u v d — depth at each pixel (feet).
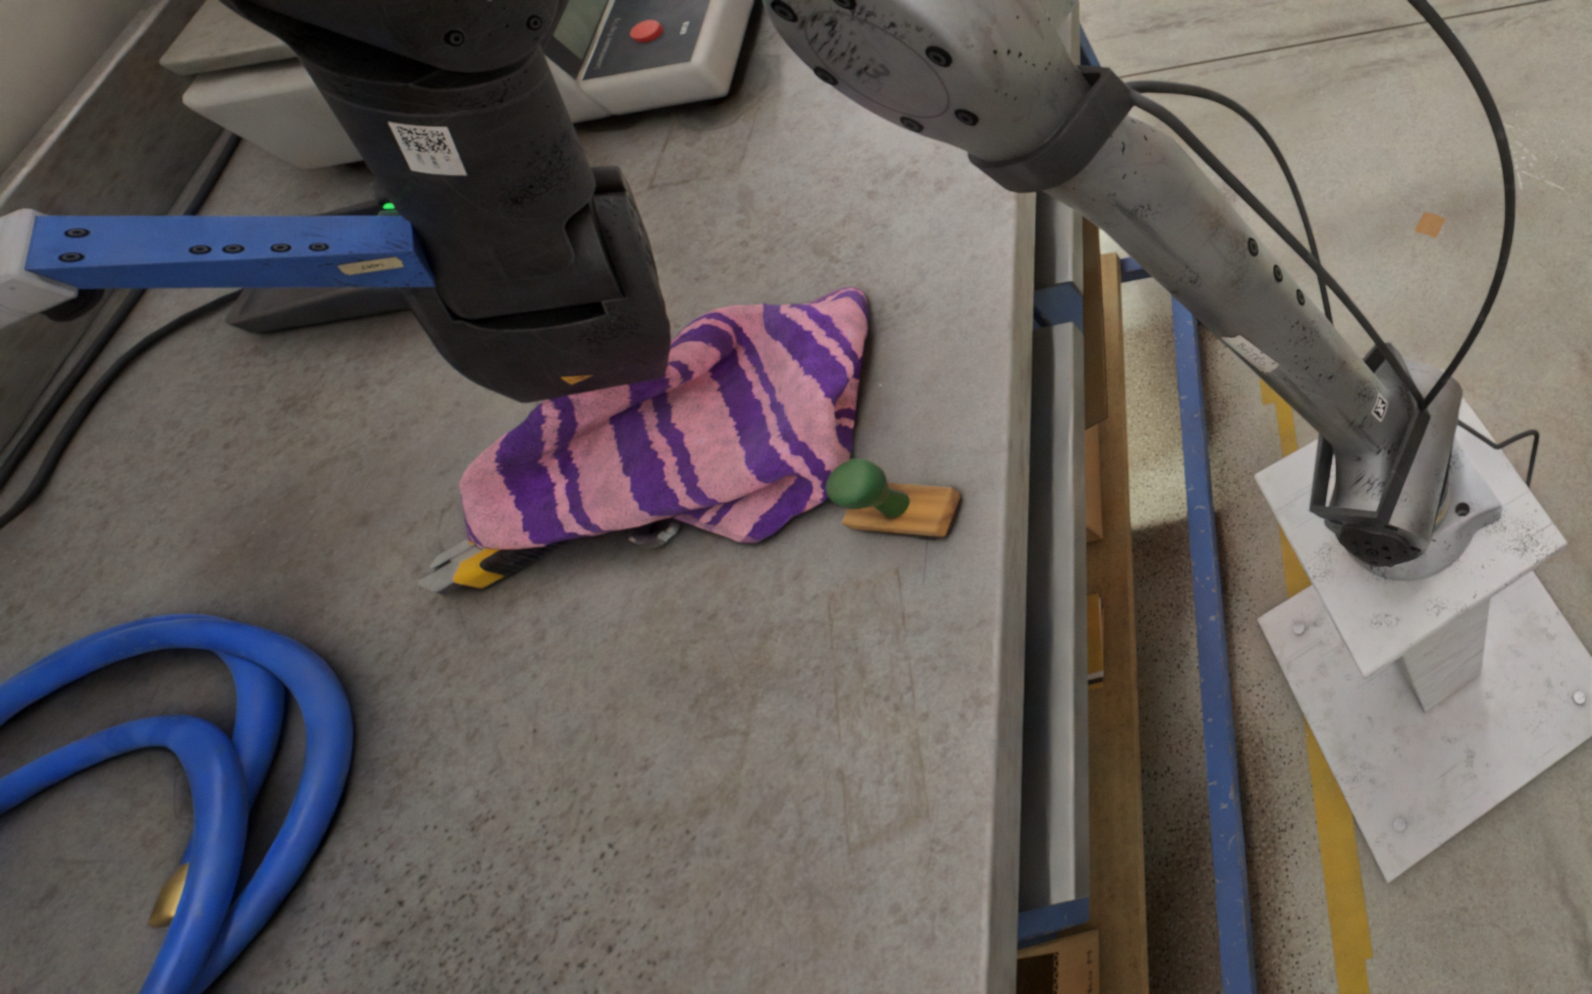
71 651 1.533
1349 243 5.437
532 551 1.647
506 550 1.624
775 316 1.795
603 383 1.514
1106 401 2.895
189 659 1.610
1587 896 3.637
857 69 0.779
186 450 1.838
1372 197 5.618
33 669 1.522
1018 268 2.013
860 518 1.629
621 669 1.566
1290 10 6.589
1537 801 3.823
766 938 1.346
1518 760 3.870
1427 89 6.097
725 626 1.597
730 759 1.480
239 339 1.981
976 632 1.571
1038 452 2.085
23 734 1.554
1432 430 1.644
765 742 1.492
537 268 1.271
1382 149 5.827
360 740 1.523
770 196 2.134
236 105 2.001
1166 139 1.025
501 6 1.042
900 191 2.123
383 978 1.342
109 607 1.668
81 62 2.163
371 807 1.467
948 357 1.873
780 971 1.324
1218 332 1.228
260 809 1.473
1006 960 1.372
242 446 1.837
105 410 1.899
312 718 1.491
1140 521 4.565
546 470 1.635
